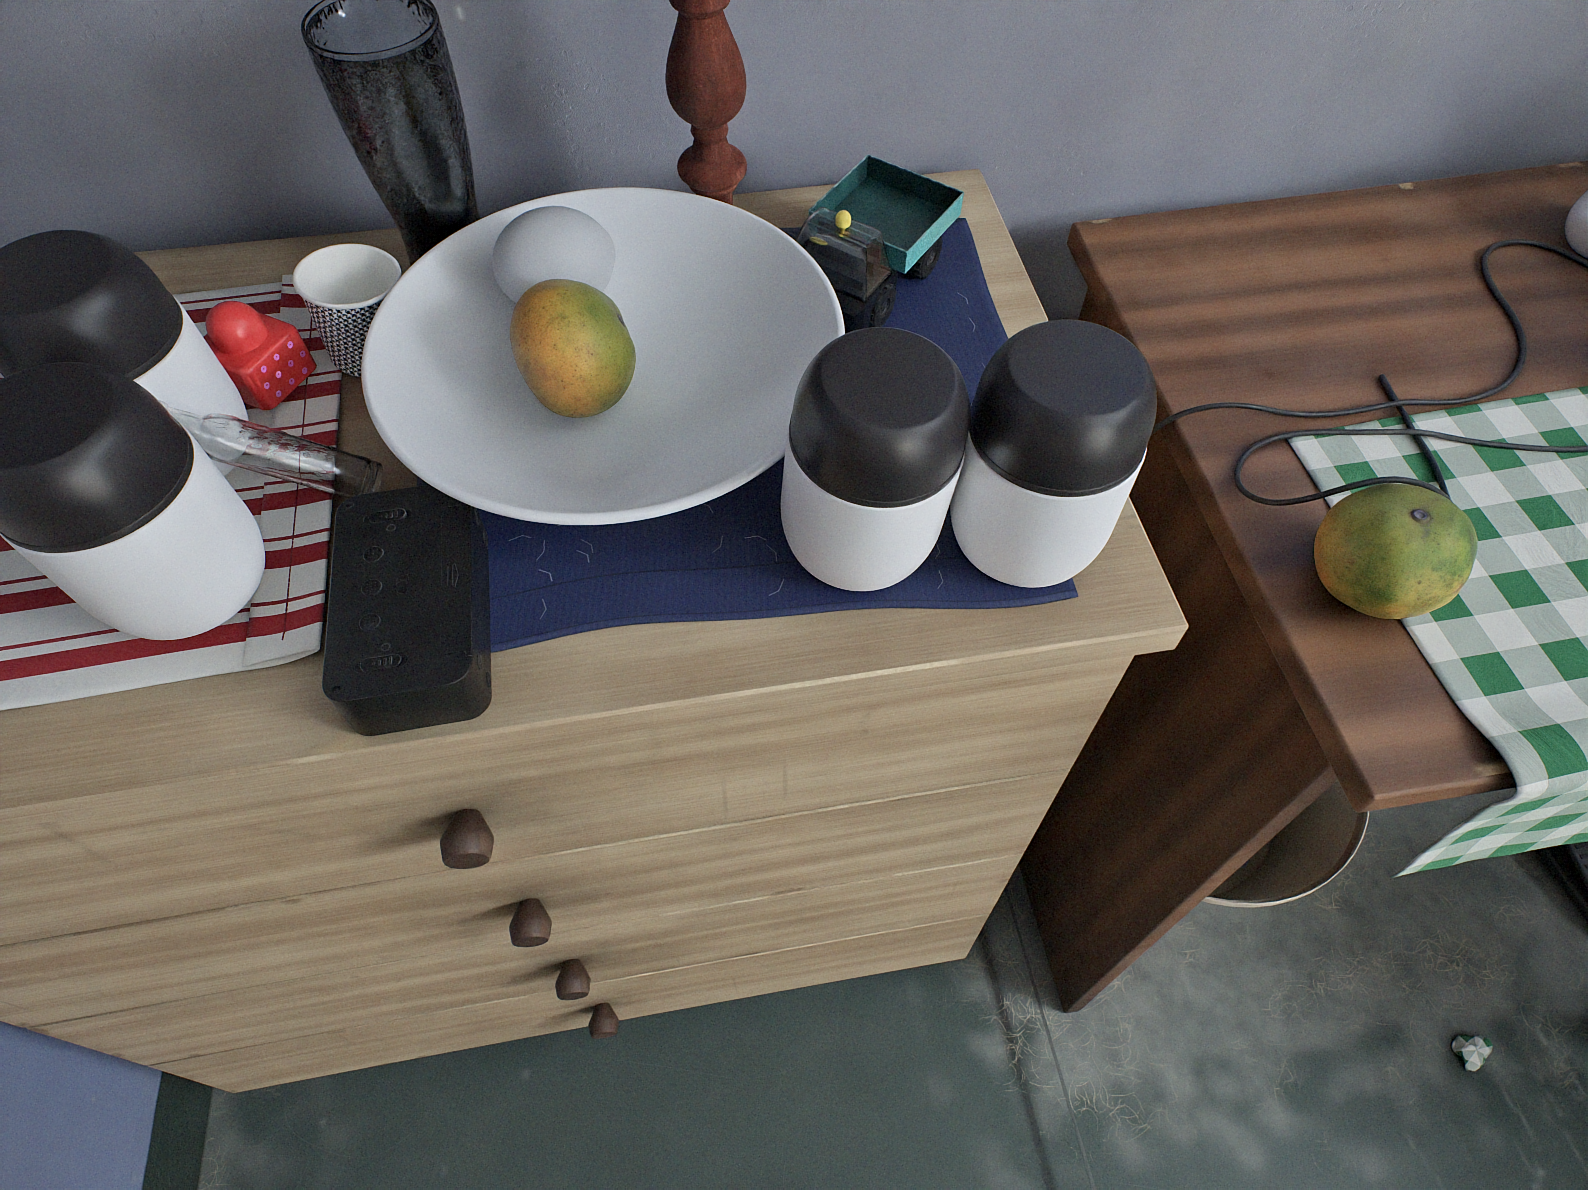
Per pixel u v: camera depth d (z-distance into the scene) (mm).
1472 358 726
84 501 442
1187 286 770
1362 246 795
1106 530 523
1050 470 472
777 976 1082
